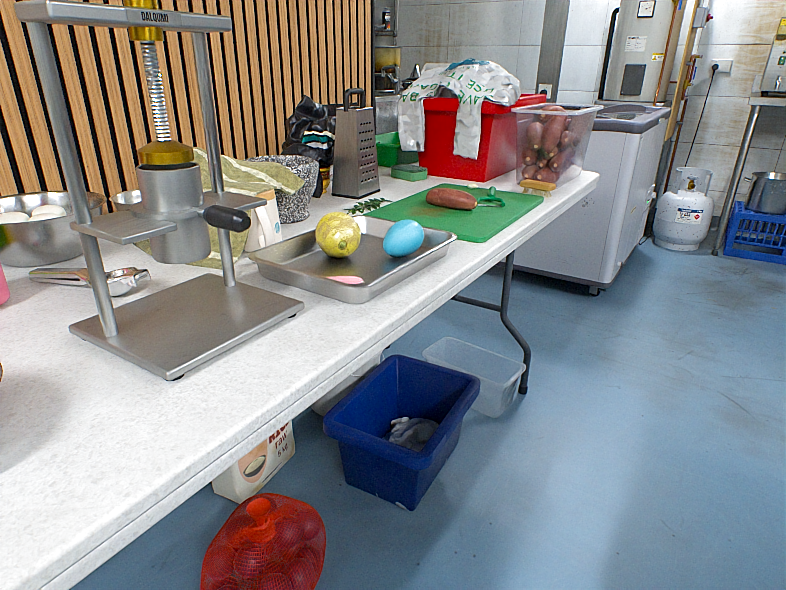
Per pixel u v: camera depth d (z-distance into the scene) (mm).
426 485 1360
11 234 772
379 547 1227
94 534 374
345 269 835
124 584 1133
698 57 3169
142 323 621
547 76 3022
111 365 568
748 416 1704
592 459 1509
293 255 872
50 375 549
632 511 1335
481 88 1371
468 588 1134
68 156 507
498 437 1593
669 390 1835
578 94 3803
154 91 536
